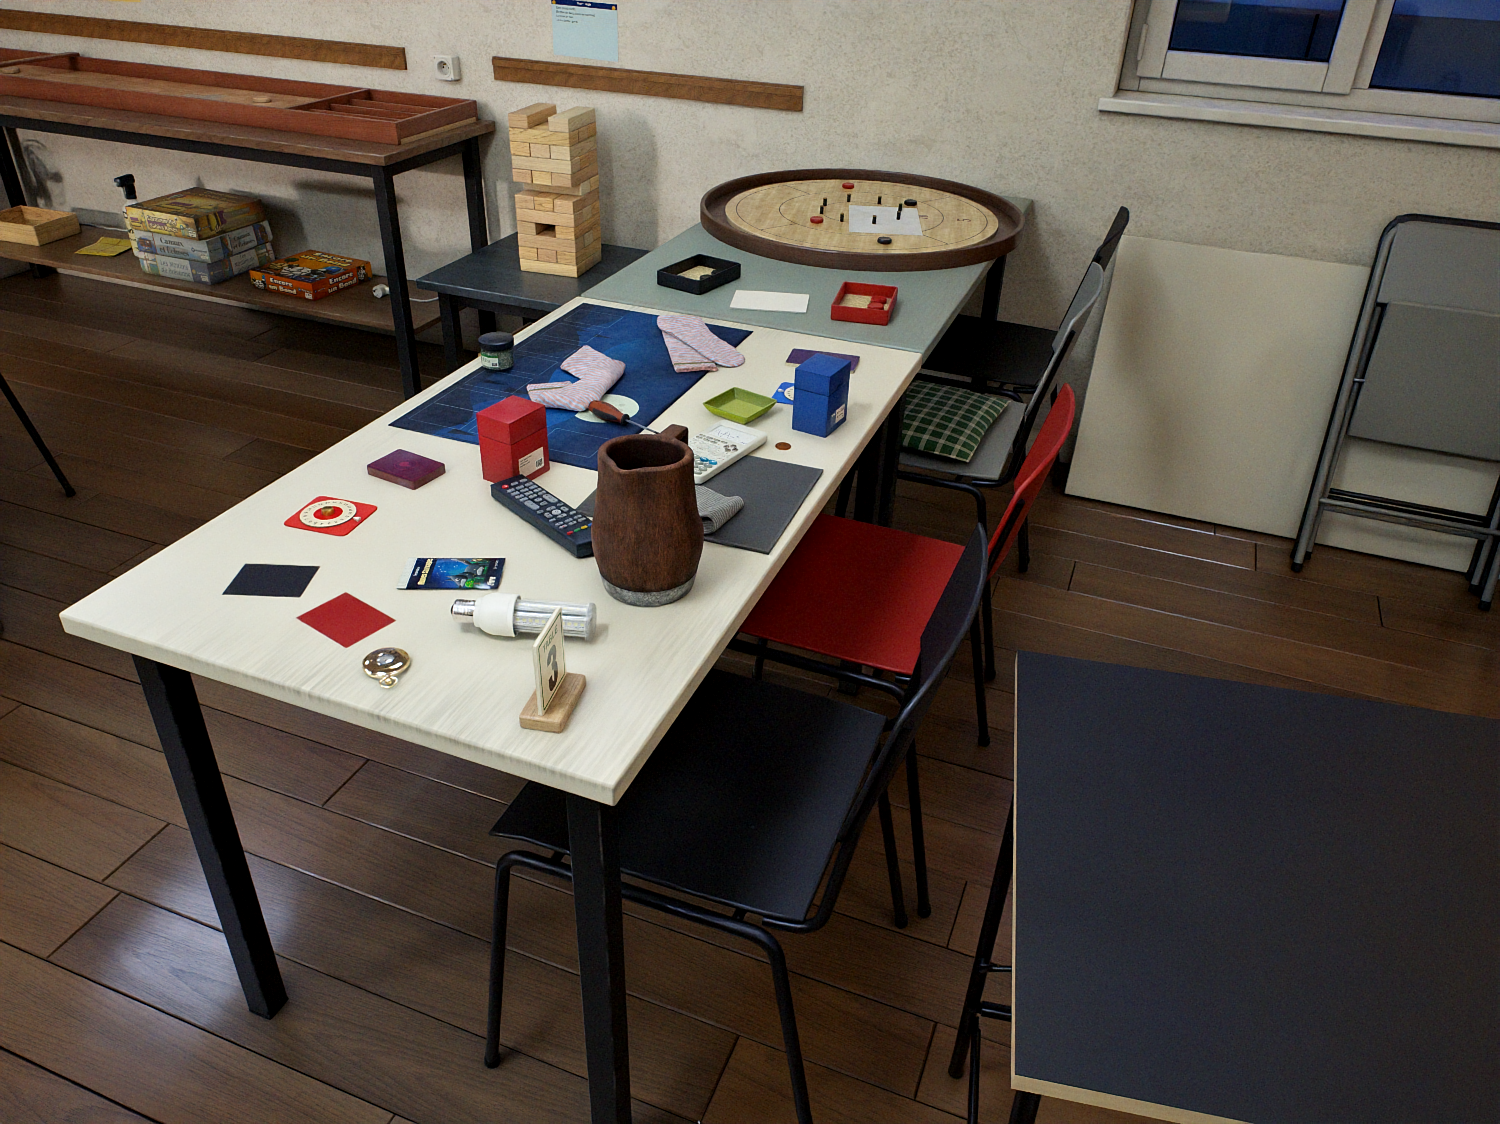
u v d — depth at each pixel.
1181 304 2.868
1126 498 3.053
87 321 4.024
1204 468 2.960
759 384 1.850
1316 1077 0.797
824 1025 1.671
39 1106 1.530
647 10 3.090
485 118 3.437
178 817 1.991
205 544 1.379
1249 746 1.099
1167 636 2.550
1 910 1.807
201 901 1.834
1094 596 2.683
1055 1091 0.794
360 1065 1.595
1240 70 2.729
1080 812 1.015
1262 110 2.672
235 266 3.688
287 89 3.586
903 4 2.842
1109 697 1.158
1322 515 2.891
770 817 1.414
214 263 3.606
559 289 3.104
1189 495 2.993
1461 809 1.033
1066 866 0.960
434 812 2.019
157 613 1.253
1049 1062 0.801
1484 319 2.548
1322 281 2.742
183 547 1.372
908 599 1.844
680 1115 1.548
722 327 2.066
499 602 1.210
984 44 2.818
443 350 3.886
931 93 2.922
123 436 3.256
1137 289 2.895
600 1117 1.431
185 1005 1.669
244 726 2.201
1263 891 0.942
